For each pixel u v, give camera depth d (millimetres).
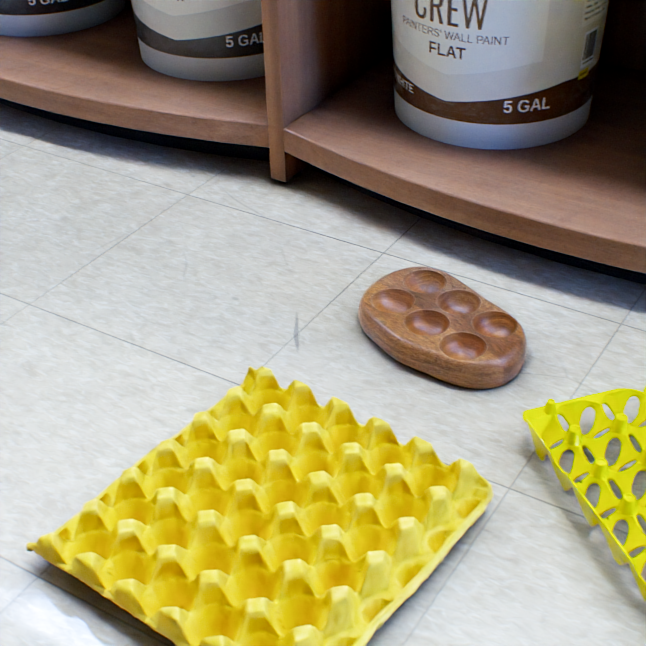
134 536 929
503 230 1288
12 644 897
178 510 960
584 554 962
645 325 1236
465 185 1324
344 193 1501
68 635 904
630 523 945
